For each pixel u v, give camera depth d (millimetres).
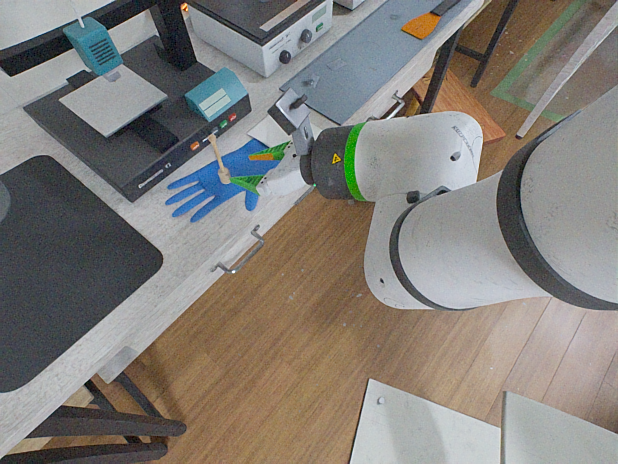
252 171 685
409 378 1194
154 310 562
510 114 1770
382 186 419
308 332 1270
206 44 877
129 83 681
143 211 647
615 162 143
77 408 638
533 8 2160
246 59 805
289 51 813
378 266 370
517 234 195
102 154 640
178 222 634
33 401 501
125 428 777
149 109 654
